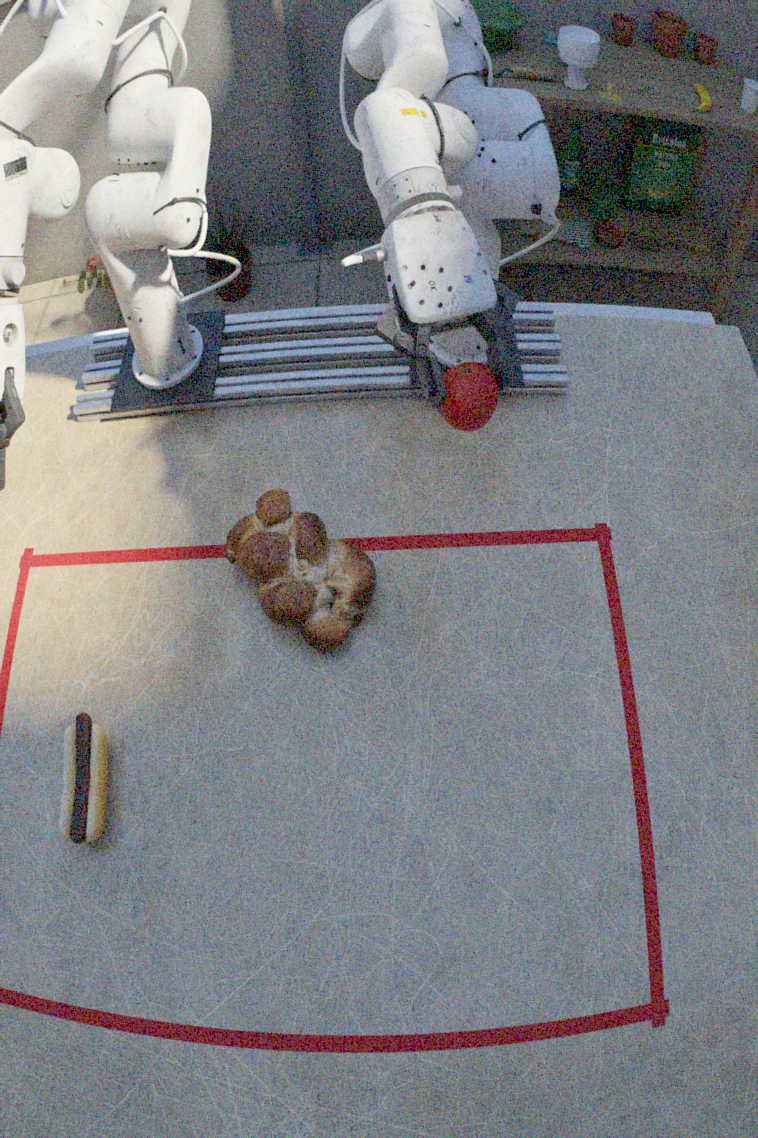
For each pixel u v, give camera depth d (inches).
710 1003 25.90
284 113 82.33
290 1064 26.00
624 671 33.52
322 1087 25.50
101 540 38.02
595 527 37.20
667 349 43.04
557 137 84.97
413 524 37.68
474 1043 26.19
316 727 32.99
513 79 63.00
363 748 32.47
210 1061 25.99
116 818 31.09
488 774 31.67
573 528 37.23
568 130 83.87
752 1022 25.13
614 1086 24.69
